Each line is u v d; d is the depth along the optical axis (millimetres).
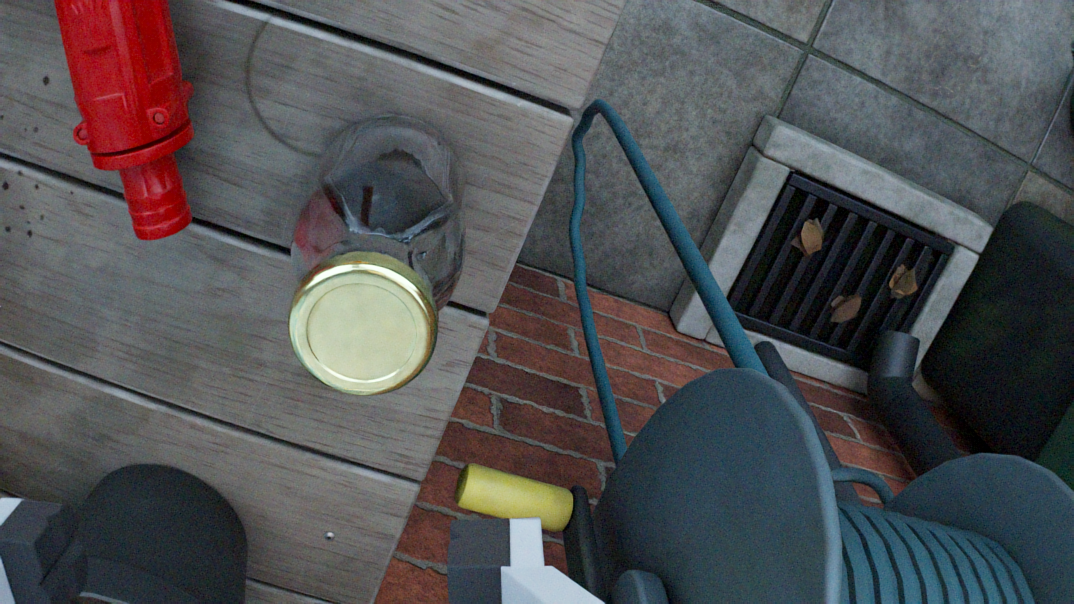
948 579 421
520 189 410
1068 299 1208
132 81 328
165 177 363
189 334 429
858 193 1291
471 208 412
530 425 994
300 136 391
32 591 136
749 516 401
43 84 368
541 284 1339
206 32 367
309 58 377
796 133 1248
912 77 1281
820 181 1337
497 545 142
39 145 380
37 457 455
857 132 1314
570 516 518
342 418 455
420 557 744
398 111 390
